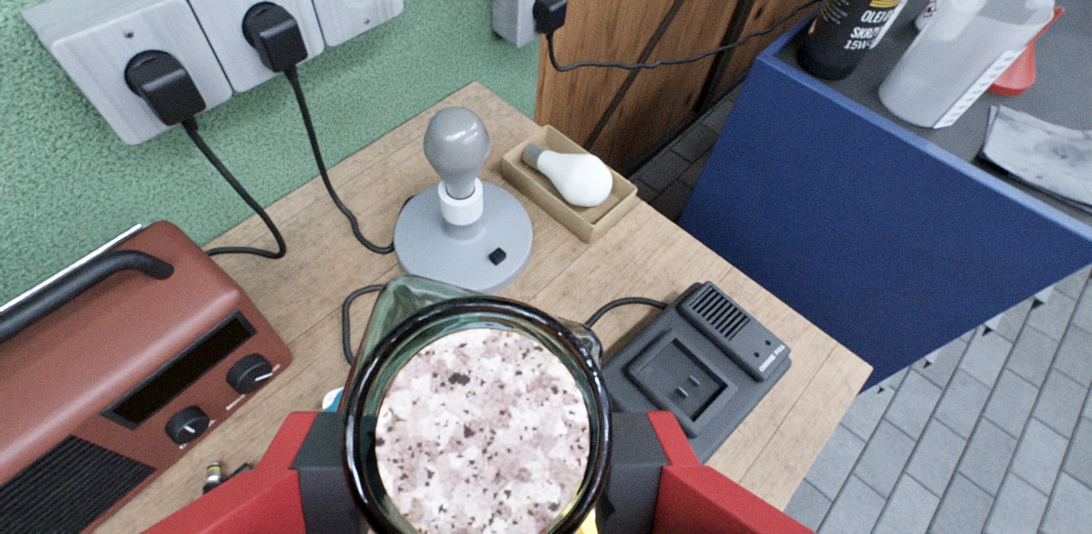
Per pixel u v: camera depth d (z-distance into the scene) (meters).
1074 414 1.503
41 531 0.380
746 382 0.486
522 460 0.066
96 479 0.392
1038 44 0.860
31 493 0.355
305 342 0.525
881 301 0.886
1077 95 0.796
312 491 0.082
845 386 0.533
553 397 0.068
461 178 0.474
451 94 0.730
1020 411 1.497
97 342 0.367
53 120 0.408
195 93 0.394
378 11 0.498
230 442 0.472
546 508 0.065
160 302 0.385
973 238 0.725
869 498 1.350
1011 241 0.695
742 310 0.509
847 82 0.785
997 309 0.760
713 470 0.083
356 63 0.581
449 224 0.547
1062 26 0.889
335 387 0.503
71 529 0.404
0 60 0.366
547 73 1.102
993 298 0.755
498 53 0.749
